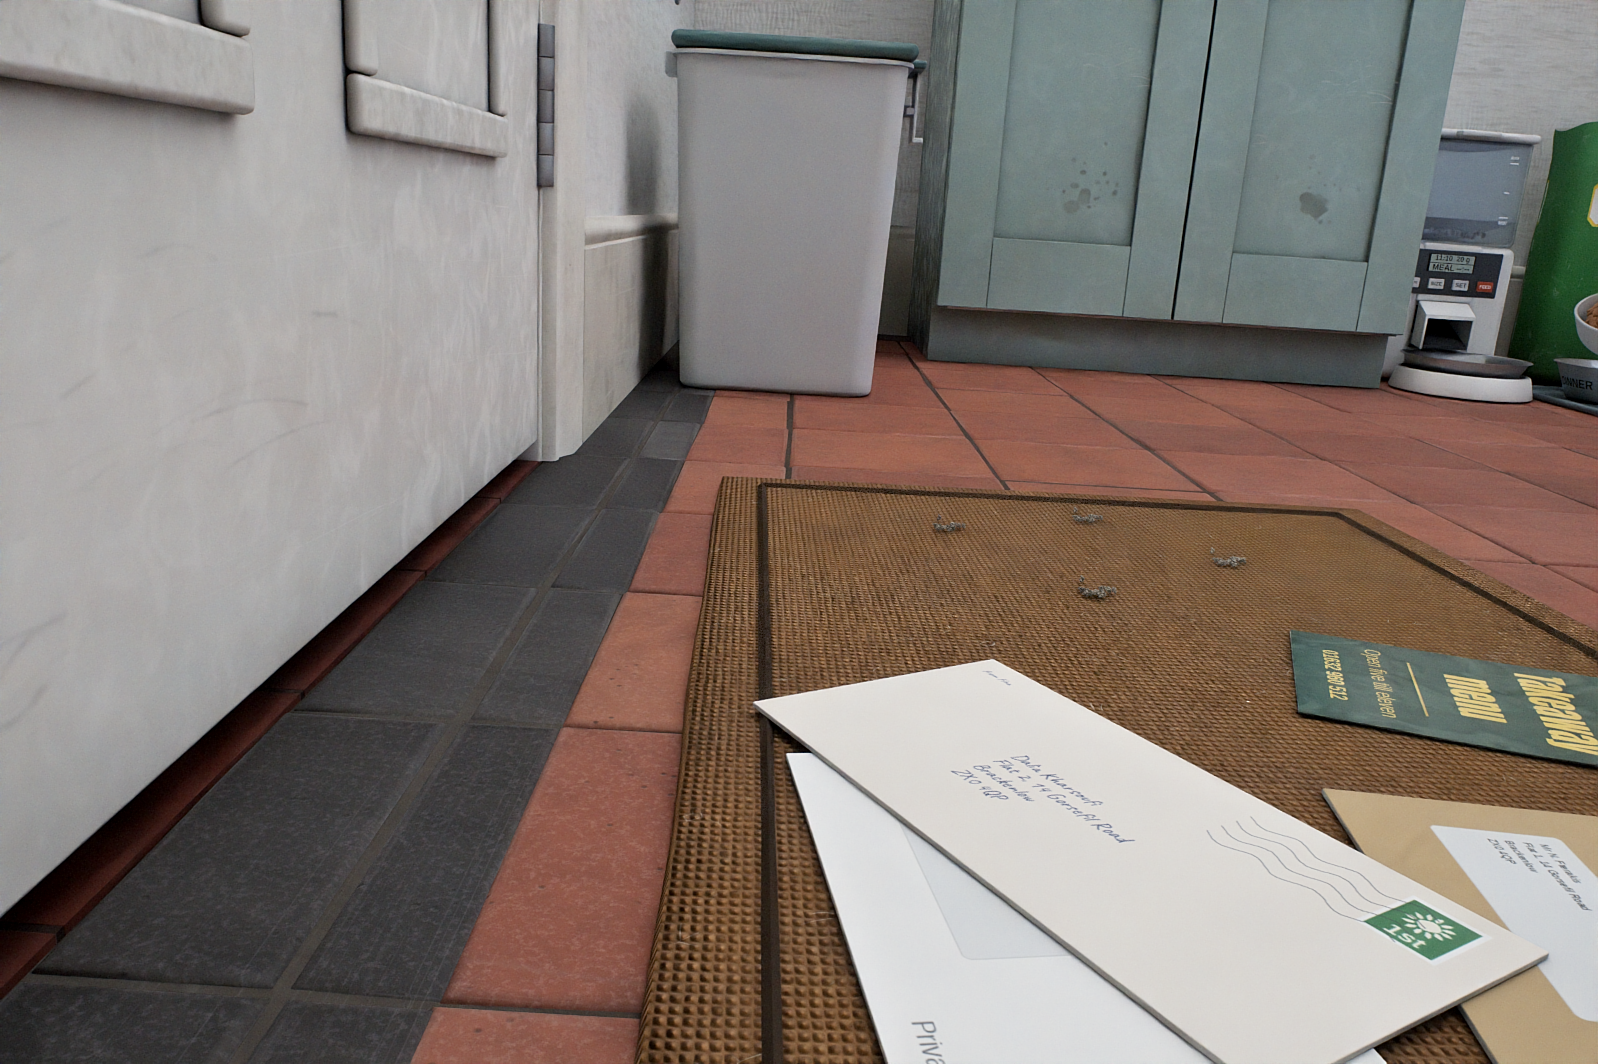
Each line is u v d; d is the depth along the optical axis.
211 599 0.363
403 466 0.541
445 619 0.525
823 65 1.111
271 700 0.430
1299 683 0.481
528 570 0.600
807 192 1.146
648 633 0.522
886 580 0.588
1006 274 1.492
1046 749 0.400
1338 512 0.783
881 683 0.448
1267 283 1.492
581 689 0.461
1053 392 1.342
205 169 0.344
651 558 0.630
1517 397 1.498
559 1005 0.281
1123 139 1.454
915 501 0.755
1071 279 1.493
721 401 1.148
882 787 0.367
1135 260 1.485
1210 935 0.299
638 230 1.158
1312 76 1.432
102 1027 0.261
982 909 0.308
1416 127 1.439
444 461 0.606
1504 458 1.104
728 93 1.119
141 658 0.325
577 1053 0.263
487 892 0.325
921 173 1.772
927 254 1.628
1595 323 1.701
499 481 0.773
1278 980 0.282
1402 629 0.561
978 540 0.673
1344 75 1.431
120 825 0.341
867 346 1.196
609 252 0.985
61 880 0.313
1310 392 1.496
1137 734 0.428
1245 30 1.411
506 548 0.635
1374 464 1.027
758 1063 0.252
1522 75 1.766
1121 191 1.470
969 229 1.477
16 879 0.274
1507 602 0.615
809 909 0.308
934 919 0.303
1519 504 0.902
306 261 0.420
